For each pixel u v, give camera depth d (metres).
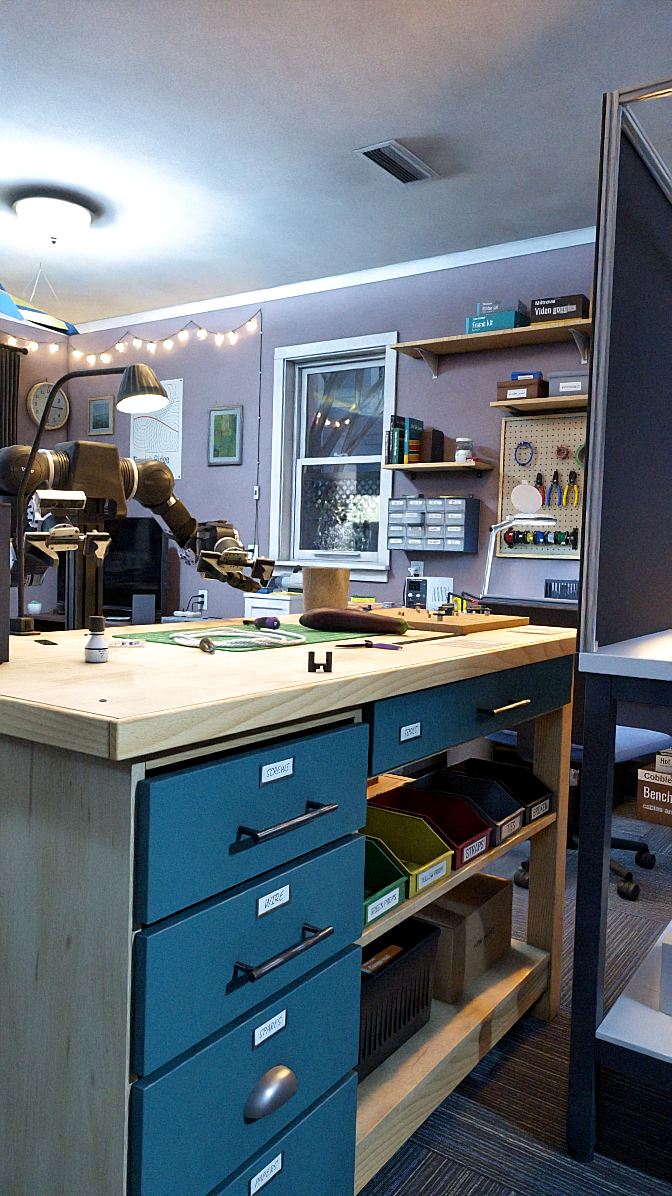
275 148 3.093
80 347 5.726
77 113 2.890
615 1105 1.633
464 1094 1.650
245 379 4.926
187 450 5.201
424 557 4.300
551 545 3.901
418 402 4.294
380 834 1.576
